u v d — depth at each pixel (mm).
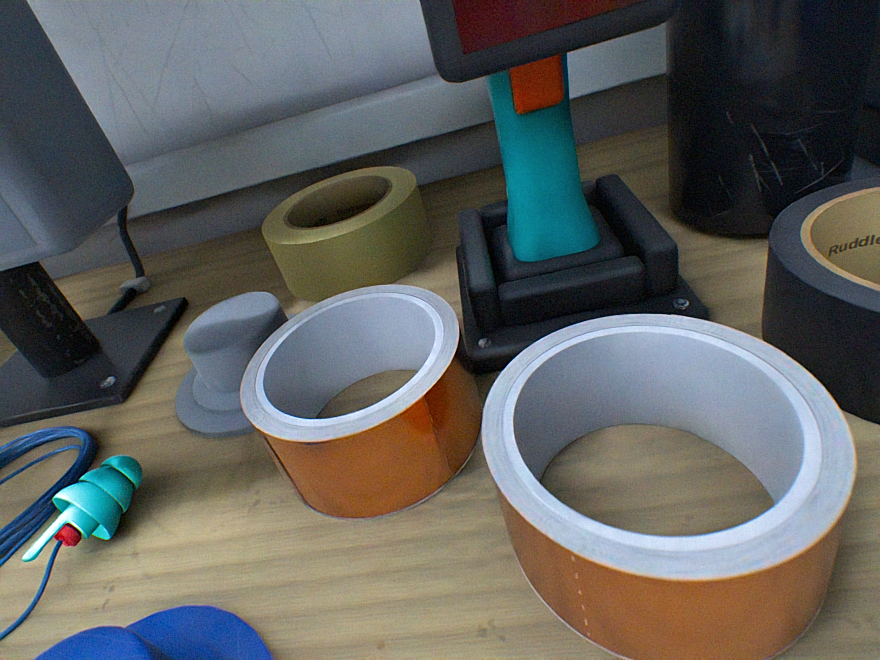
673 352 184
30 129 155
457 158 481
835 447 132
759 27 227
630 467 196
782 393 150
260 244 478
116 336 387
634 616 132
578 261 258
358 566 193
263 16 423
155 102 462
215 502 238
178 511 240
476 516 197
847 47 228
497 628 164
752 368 161
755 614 125
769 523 122
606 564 124
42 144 158
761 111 245
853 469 127
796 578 121
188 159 448
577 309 252
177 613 192
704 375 181
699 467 188
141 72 449
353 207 421
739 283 261
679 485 185
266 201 510
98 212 175
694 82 259
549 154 243
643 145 425
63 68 175
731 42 236
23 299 335
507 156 251
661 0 149
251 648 174
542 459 201
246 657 172
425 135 430
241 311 296
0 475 300
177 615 192
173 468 264
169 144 482
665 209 336
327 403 273
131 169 466
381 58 437
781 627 132
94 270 545
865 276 234
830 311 178
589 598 138
